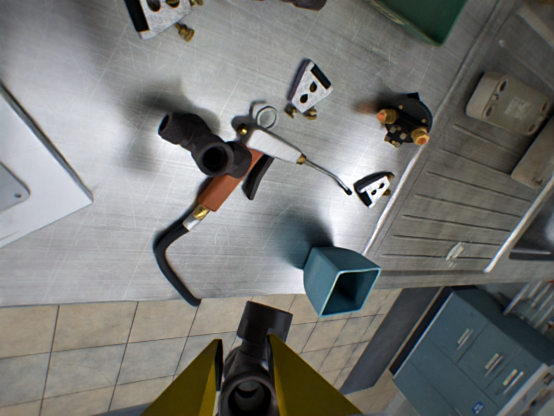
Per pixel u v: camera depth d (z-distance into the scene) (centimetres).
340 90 42.6
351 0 37.4
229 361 23.7
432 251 75.8
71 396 163.6
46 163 30.4
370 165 51.8
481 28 48.7
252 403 20.1
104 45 29.2
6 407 149.6
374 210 57.7
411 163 56.1
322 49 38.7
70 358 152.1
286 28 35.7
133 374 175.5
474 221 78.0
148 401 191.8
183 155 37.4
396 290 261.7
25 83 28.1
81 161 32.9
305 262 56.1
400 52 43.9
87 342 152.0
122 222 38.0
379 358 311.6
